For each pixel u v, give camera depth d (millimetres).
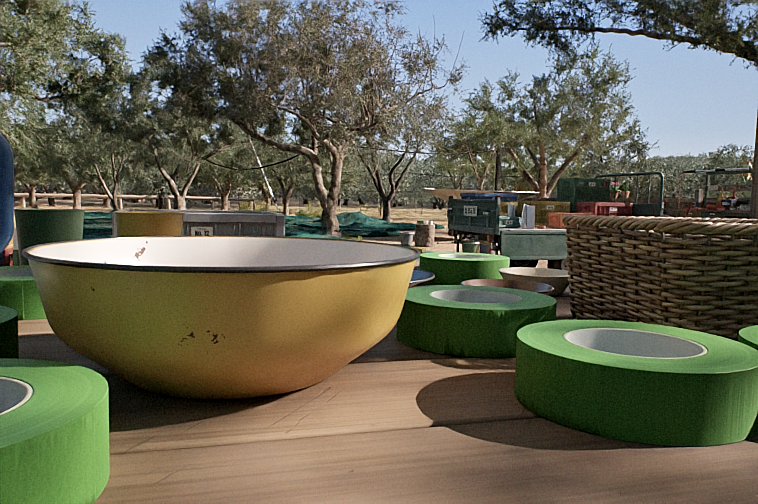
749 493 261
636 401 312
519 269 887
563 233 6422
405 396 380
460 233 7252
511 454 295
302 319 322
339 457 287
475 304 495
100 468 245
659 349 401
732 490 263
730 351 355
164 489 252
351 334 347
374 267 343
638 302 527
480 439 313
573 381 329
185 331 308
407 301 510
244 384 344
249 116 12240
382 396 379
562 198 7650
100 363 346
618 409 316
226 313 307
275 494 250
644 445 310
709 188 10295
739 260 472
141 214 694
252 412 345
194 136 17222
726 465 289
